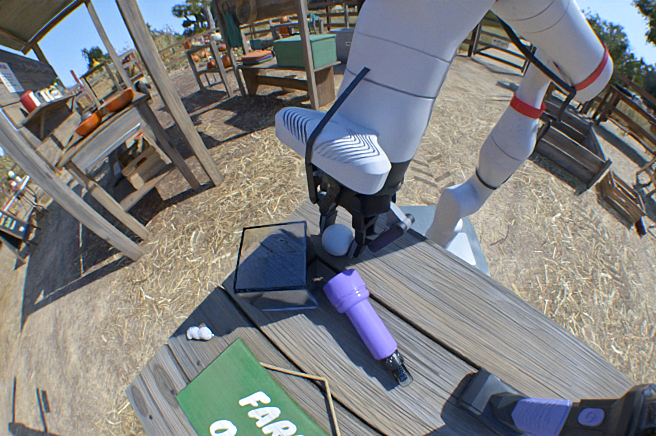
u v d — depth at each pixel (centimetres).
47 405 51.0
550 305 88.7
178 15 3492.3
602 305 81.1
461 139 170.3
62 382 65.5
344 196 22.2
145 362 83.9
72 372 71.8
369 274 27.9
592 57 9.7
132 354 85.5
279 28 311.7
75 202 69.1
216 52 207.5
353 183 11.7
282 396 19.7
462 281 26.4
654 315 63.9
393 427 18.0
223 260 117.3
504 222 120.2
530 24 8.8
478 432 16.3
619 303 78.3
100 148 75.3
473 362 20.9
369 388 20.6
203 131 212.7
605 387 14.3
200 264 116.6
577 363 17.6
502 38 307.8
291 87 223.5
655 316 63.0
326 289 23.4
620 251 97.8
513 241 112.3
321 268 28.7
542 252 106.4
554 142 142.6
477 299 24.9
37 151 42.8
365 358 22.4
